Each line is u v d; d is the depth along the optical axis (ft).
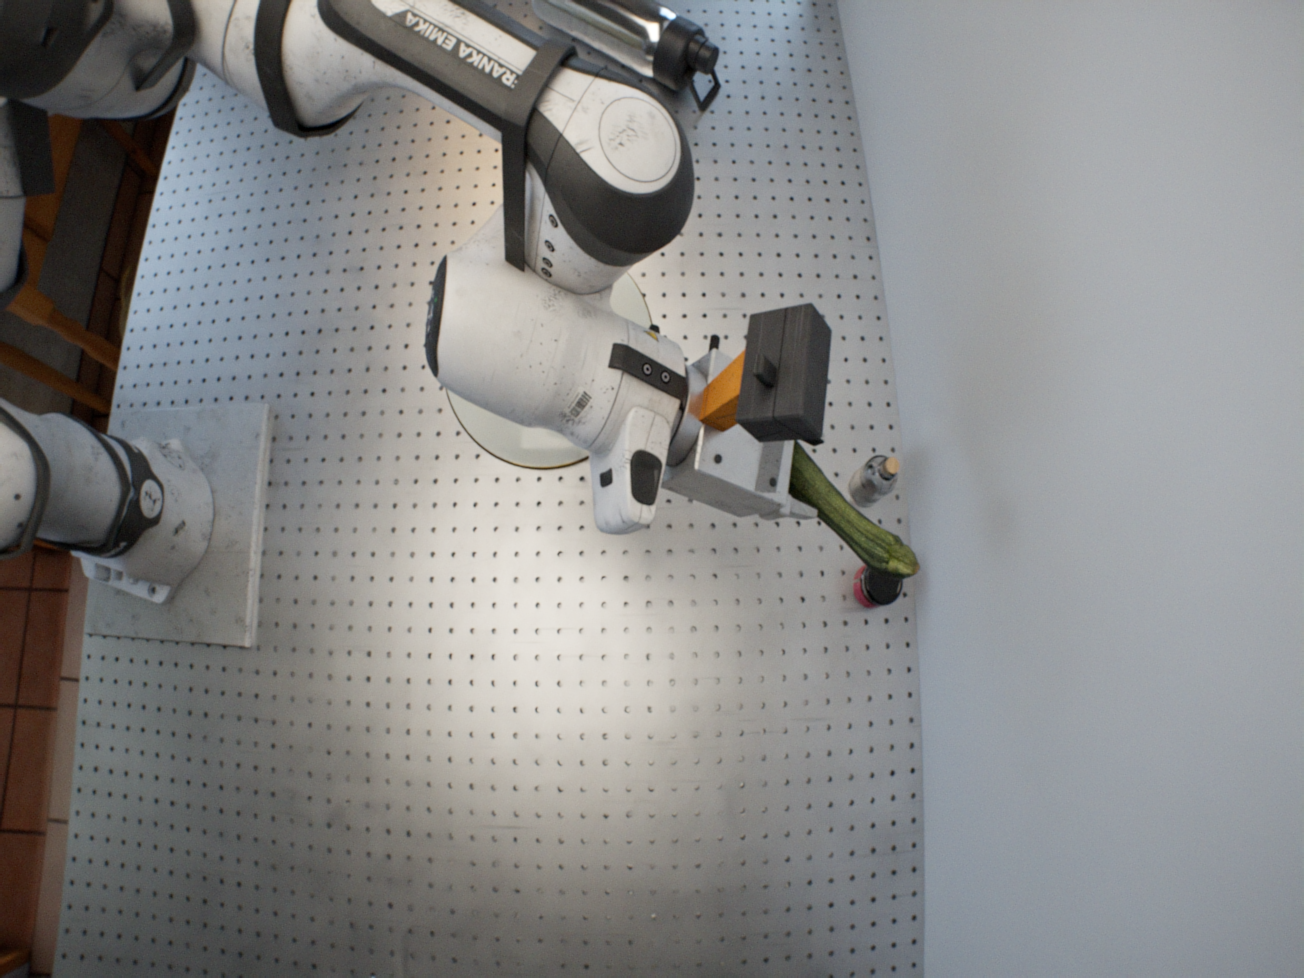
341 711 2.348
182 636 2.355
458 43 1.125
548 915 2.206
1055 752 1.485
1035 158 1.532
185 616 2.372
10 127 1.220
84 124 5.184
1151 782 1.133
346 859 2.232
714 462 1.573
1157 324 1.140
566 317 1.411
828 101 2.919
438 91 1.151
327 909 2.189
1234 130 0.922
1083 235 1.363
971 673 1.970
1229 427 0.968
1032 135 1.533
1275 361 0.873
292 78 1.204
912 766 2.317
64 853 4.617
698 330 2.666
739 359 1.405
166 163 2.871
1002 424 1.792
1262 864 0.877
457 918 2.197
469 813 2.280
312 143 2.872
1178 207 1.058
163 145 6.103
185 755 2.293
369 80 1.179
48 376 4.633
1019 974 1.540
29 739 4.812
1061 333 1.482
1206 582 1.020
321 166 2.843
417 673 2.383
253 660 2.380
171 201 2.821
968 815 1.929
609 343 1.456
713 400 1.502
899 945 2.176
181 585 2.398
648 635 2.419
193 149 2.885
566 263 1.376
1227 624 0.968
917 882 2.226
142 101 1.344
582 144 1.166
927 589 2.330
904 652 2.406
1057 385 1.510
